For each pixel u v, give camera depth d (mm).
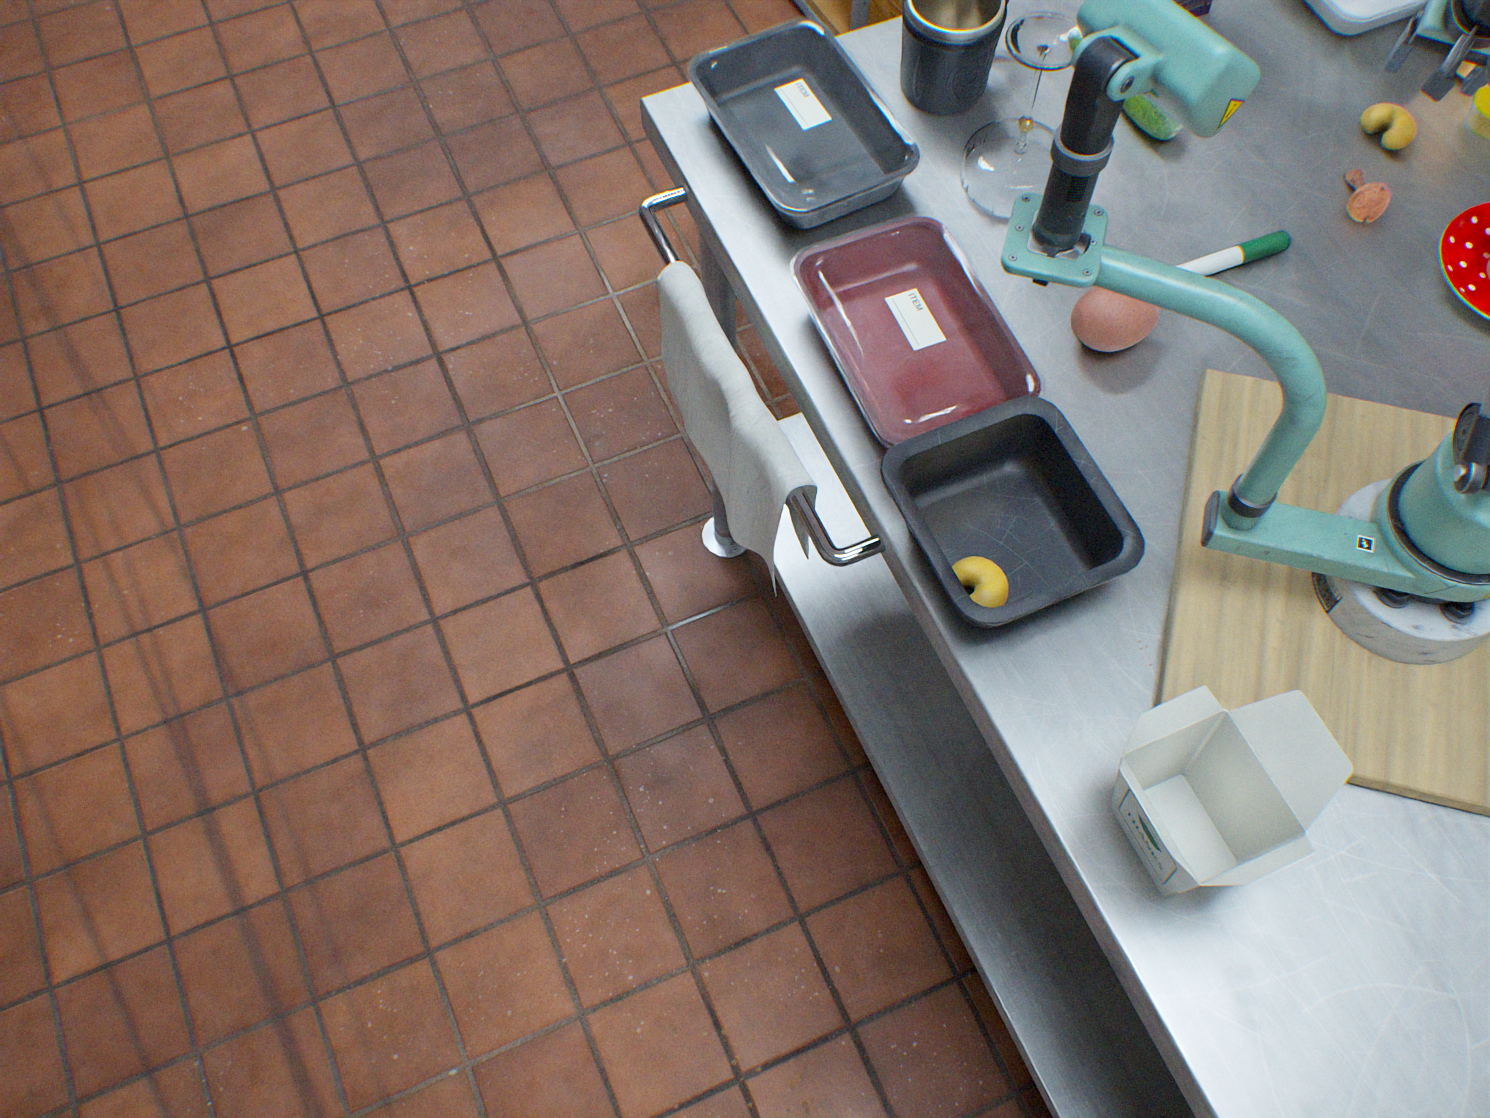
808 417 1188
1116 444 1142
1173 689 1017
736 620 2021
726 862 1849
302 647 2004
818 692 1966
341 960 1790
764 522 1255
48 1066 1729
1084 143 743
